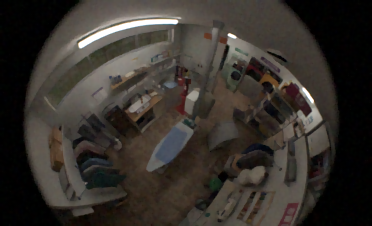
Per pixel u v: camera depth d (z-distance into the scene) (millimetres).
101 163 1034
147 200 1612
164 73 2614
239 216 704
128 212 1305
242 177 1179
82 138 973
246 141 2618
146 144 2424
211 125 2881
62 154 415
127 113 2033
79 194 396
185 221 1209
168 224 1270
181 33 1881
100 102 1414
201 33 1614
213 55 795
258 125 2618
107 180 988
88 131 1186
